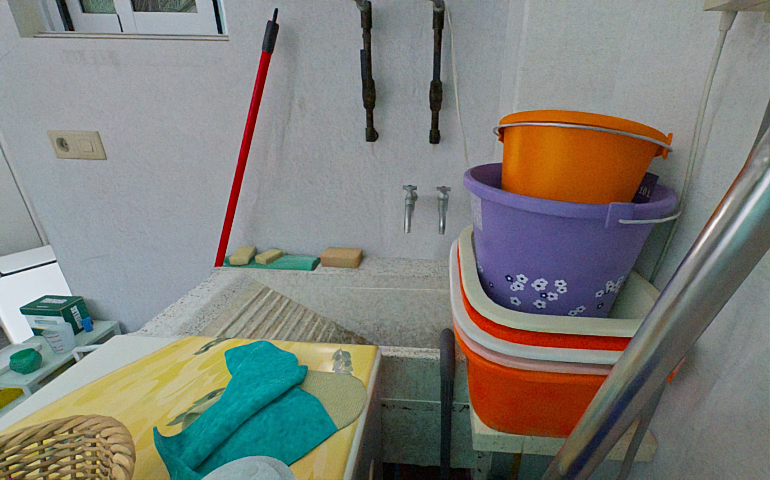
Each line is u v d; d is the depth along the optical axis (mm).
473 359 428
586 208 367
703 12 443
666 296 157
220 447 390
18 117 949
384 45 834
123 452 299
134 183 1004
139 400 458
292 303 964
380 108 889
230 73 877
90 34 904
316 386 484
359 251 1002
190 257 1088
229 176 980
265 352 521
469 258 552
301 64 860
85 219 1057
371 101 842
